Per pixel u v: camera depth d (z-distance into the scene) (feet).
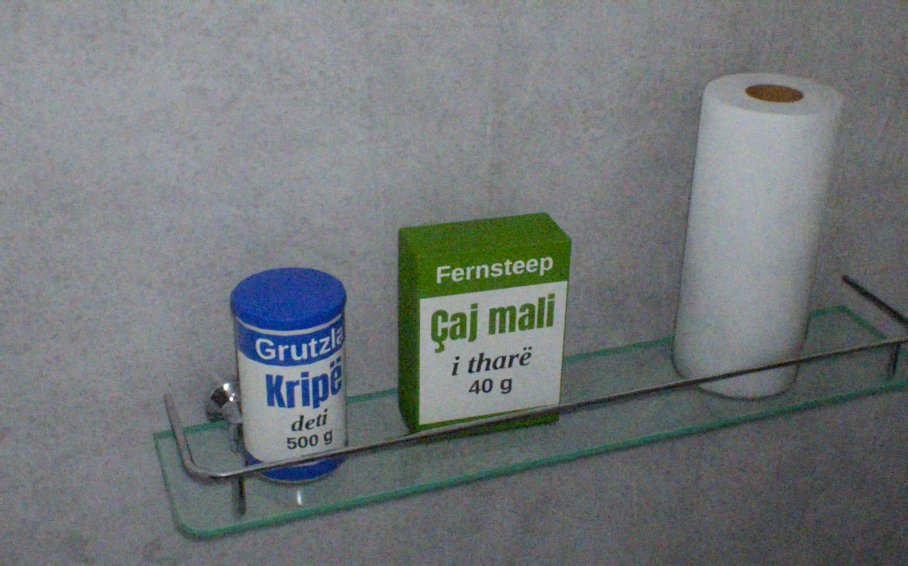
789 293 2.923
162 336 2.819
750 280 2.898
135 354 2.815
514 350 2.807
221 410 2.912
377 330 3.027
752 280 2.897
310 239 2.848
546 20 2.821
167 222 2.701
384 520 3.305
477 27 2.766
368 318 3.002
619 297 3.261
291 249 2.842
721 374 2.932
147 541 3.055
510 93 2.871
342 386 2.675
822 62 3.163
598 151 3.032
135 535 3.034
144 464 2.953
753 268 2.883
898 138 3.373
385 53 2.713
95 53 2.484
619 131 3.029
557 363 2.861
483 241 2.702
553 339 2.826
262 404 2.614
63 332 2.726
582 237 3.130
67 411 2.816
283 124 2.699
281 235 2.817
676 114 3.068
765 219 2.823
